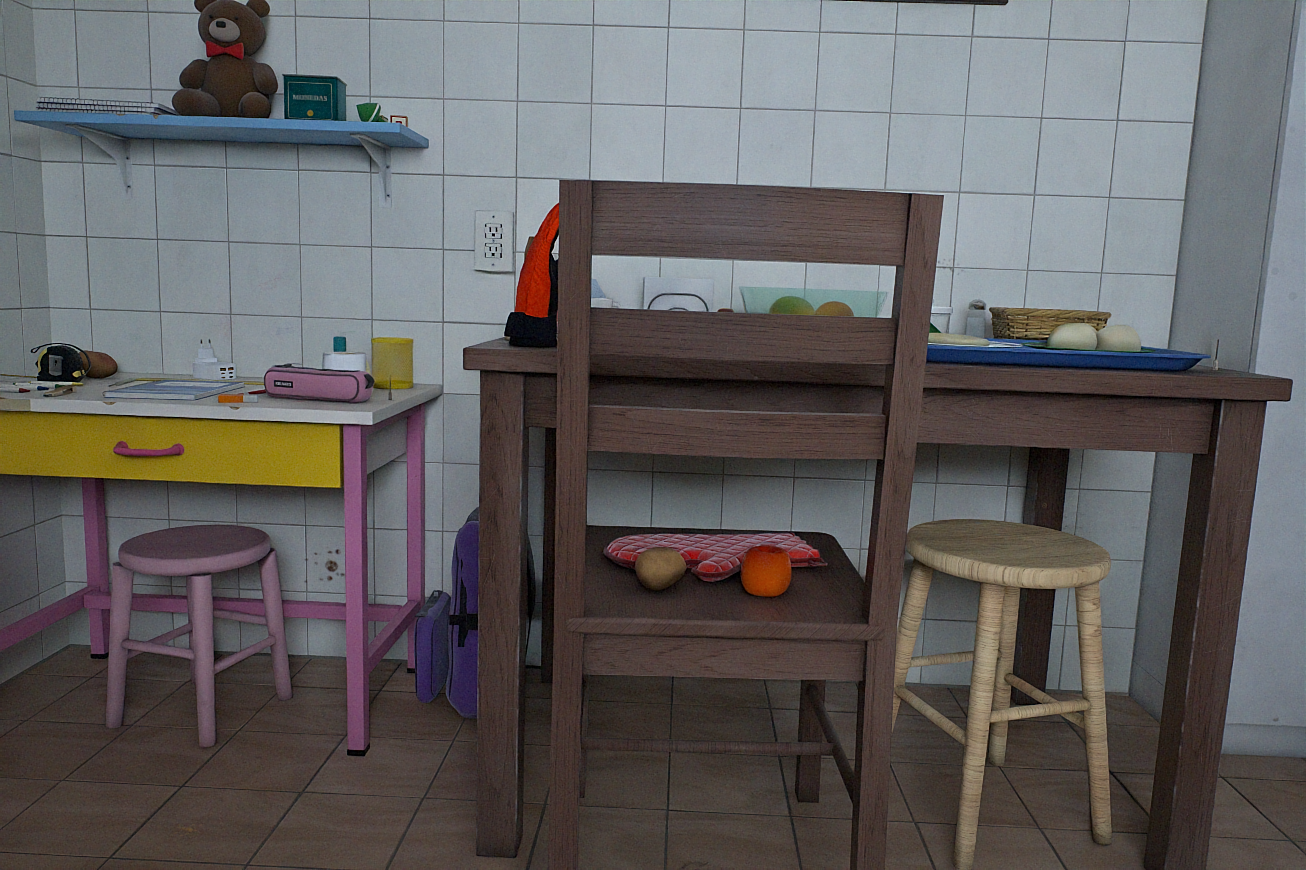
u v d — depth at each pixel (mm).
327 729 1788
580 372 1046
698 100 1921
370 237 1980
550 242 1318
